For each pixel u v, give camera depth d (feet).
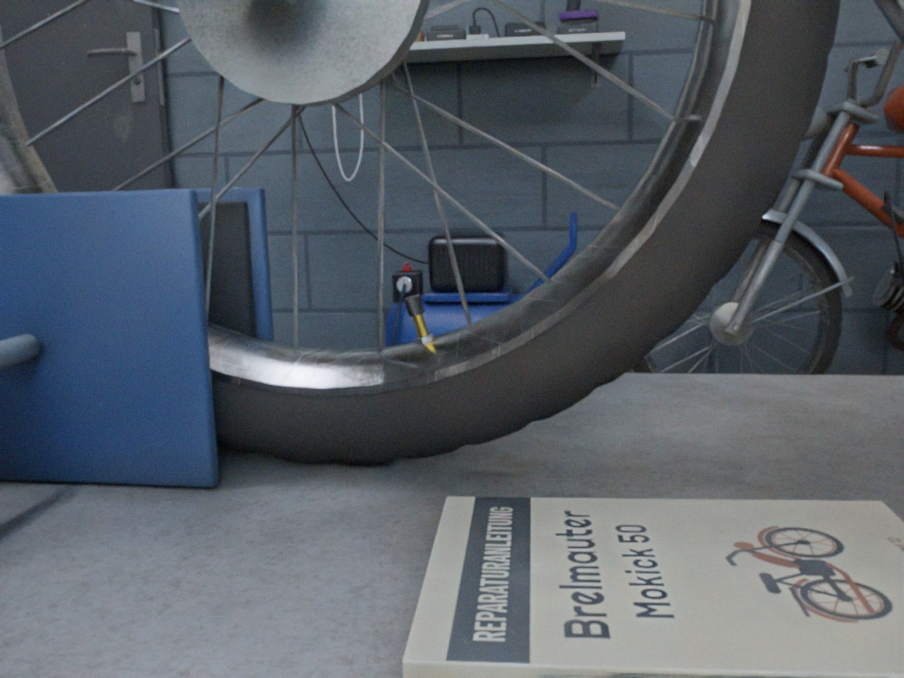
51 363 1.847
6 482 1.933
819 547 1.321
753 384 2.661
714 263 1.711
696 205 1.658
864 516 1.435
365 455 1.899
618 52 7.877
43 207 1.781
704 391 2.592
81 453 1.877
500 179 8.323
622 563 1.287
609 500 1.540
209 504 1.772
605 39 7.156
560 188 8.248
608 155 8.122
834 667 0.998
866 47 7.599
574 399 1.821
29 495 1.847
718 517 1.450
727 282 8.166
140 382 1.822
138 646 1.226
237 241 2.100
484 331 1.838
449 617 1.141
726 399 2.493
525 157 1.875
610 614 1.137
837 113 6.632
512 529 1.424
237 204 2.083
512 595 1.197
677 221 1.671
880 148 6.626
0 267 1.823
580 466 1.949
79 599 1.371
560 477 1.881
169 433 1.833
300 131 8.542
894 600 1.150
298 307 8.888
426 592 1.213
